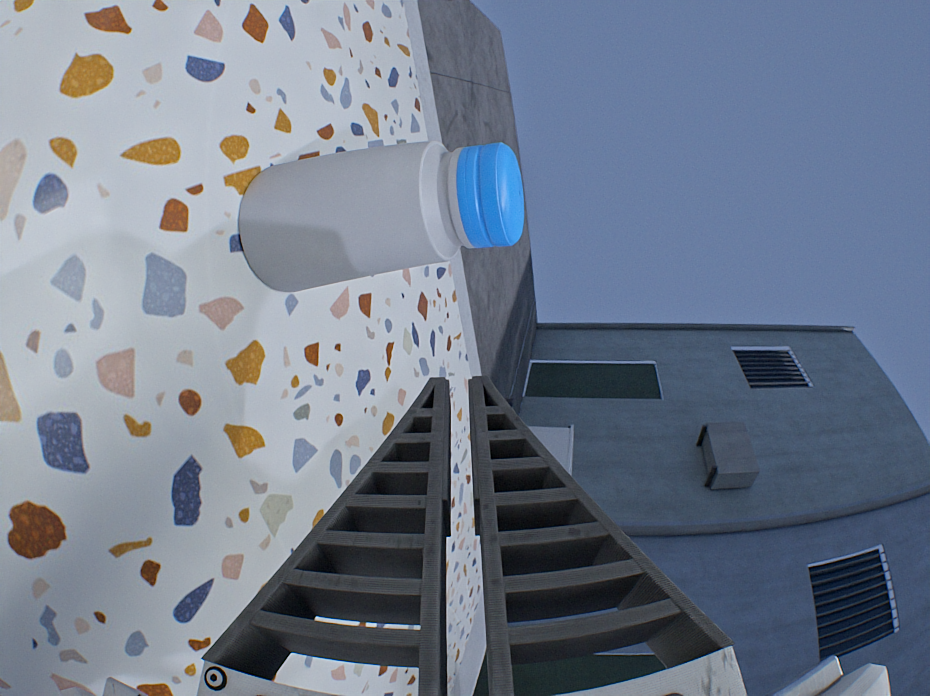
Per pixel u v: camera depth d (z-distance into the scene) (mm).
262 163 143
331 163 127
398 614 53
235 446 134
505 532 57
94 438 75
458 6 2676
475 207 118
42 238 55
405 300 288
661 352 5941
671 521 3466
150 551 87
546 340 6817
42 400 58
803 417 4020
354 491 65
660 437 4484
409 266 144
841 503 2769
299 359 176
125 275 87
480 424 82
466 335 438
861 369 4307
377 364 249
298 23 143
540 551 57
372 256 134
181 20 80
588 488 4097
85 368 74
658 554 3191
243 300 141
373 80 223
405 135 276
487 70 3688
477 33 3295
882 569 1867
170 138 95
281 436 162
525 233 5934
